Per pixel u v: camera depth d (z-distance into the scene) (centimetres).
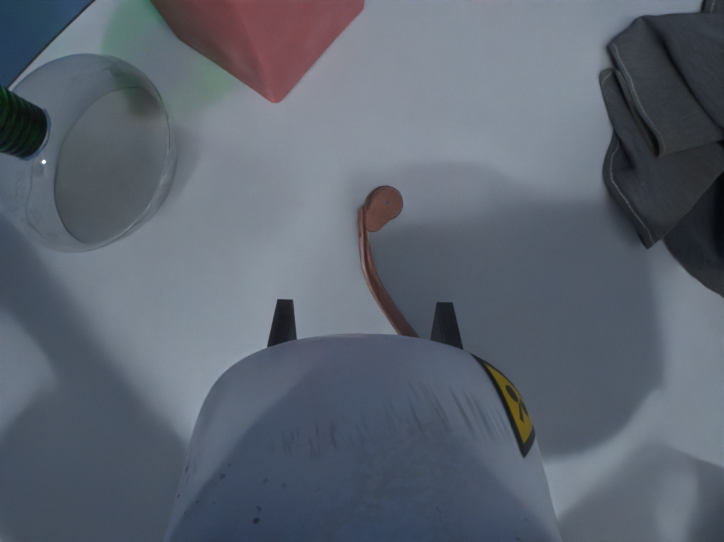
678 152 23.0
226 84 22.4
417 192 23.0
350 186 22.9
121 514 23.4
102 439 23.1
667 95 22.4
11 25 18.9
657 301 23.8
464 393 7.7
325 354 8.3
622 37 22.0
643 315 23.8
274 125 22.6
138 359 23.0
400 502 5.8
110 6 21.8
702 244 22.4
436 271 23.2
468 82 22.8
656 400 24.2
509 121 23.0
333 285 23.1
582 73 23.0
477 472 6.4
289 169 22.7
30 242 22.4
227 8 12.5
